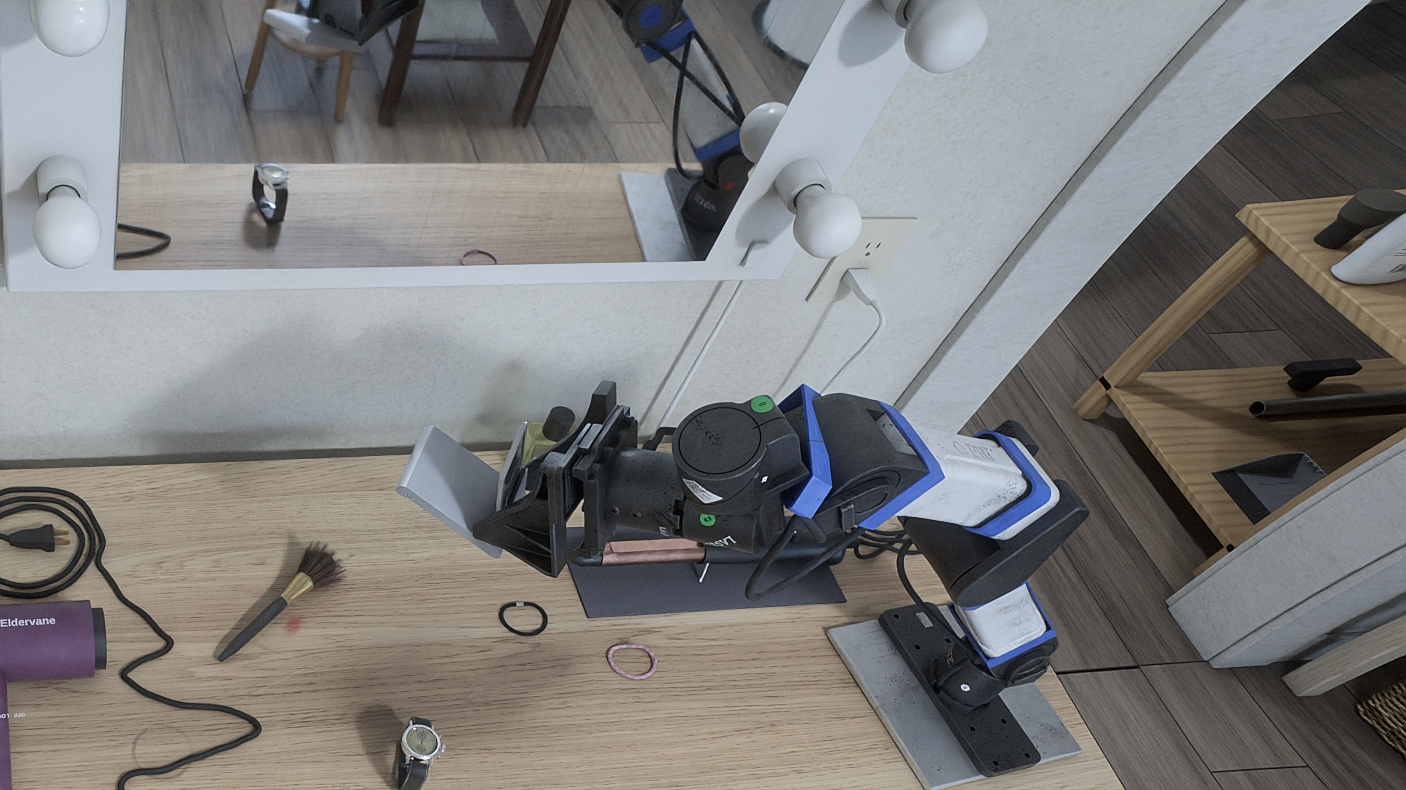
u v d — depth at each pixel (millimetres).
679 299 1388
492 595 1337
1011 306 1450
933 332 1496
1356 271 2243
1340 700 2380
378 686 1255
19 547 1297
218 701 1224
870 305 1363
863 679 1316
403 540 1367
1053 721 1313
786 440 791
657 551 1345
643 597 1354
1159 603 2473
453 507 990
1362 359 2962
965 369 1534
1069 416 2759
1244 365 2921
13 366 1323
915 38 1009
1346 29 3788
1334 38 3761
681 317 1412
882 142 1247
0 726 1126
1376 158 3429
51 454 1444
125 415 1408
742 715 1285
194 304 1288
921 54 1010
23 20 968
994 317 1462
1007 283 1417
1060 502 937
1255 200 3304
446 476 996
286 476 1401
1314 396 2719
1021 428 974
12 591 1265
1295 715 2349
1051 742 1297
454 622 1311
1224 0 1179
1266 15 1180
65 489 1355
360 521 1376
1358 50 3725
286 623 1286
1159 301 3031
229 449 1482
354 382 1419
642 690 1289
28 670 1166
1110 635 2412
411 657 1280
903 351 1517
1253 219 2374
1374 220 2263
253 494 1381
